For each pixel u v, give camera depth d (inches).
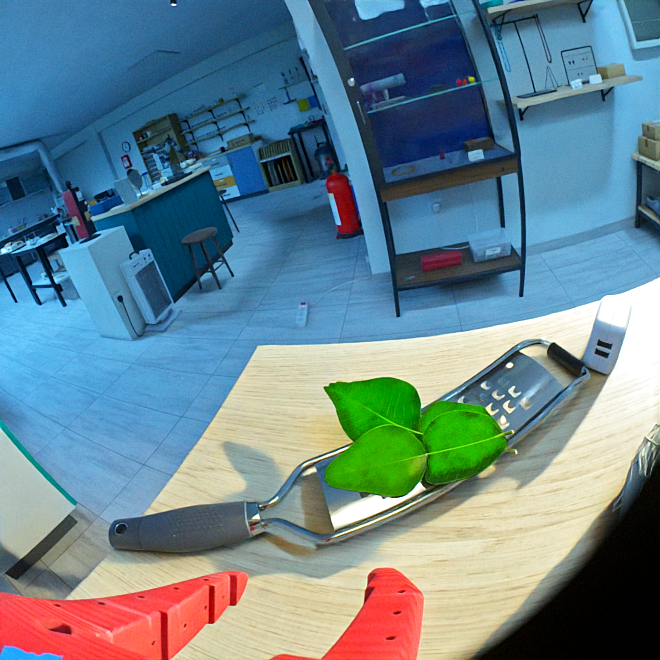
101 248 88.21
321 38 58.20
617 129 24.85
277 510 5.66
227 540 4.85
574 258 35.42
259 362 11.89
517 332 6.50
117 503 37.18
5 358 104.18
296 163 202.14
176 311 96.62
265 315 78.15
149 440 50.02
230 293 97.54
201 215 124.80
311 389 9.39
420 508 3.95
